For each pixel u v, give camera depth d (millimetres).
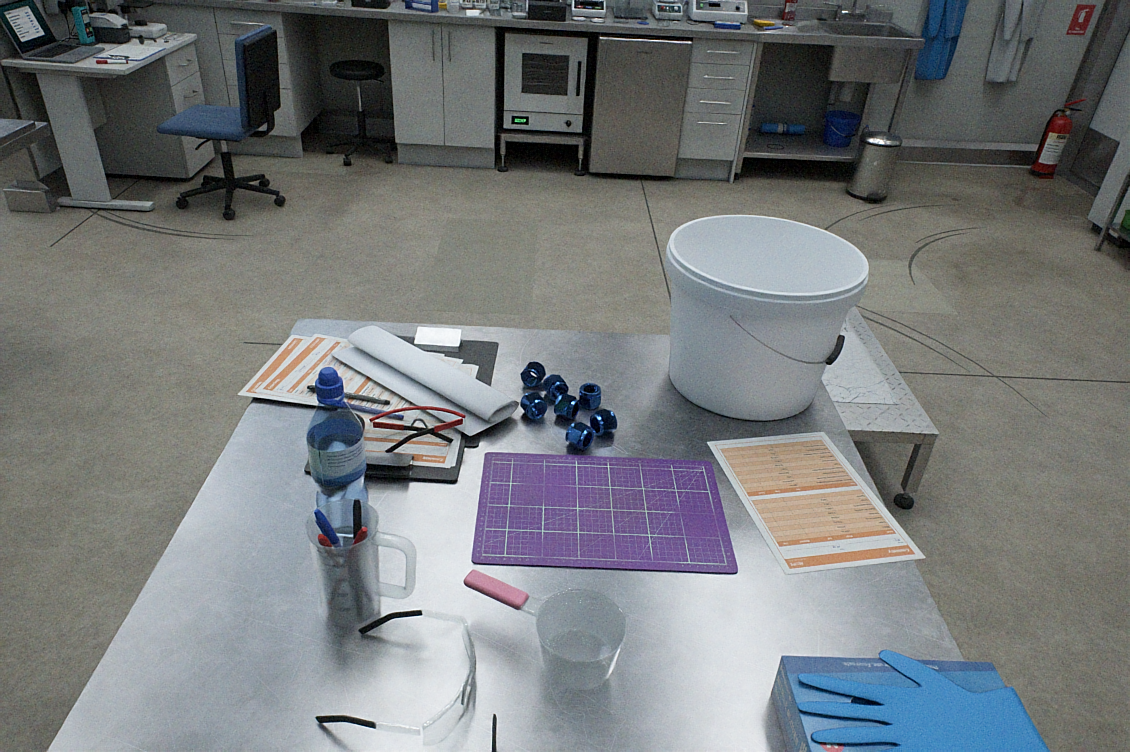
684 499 1223
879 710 859
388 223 4453
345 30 5466
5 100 4046
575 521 1169
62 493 2525
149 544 2363
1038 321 3862
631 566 1101
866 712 855
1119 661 2203
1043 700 2083
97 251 3955
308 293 3714
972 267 4359
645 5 5386
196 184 4776
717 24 4862
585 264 4144
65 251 3935
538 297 3806
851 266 1414
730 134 5148
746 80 4977
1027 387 3355
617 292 3894
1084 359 3576
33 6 4136
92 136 4197
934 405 3203
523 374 1455
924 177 5616
